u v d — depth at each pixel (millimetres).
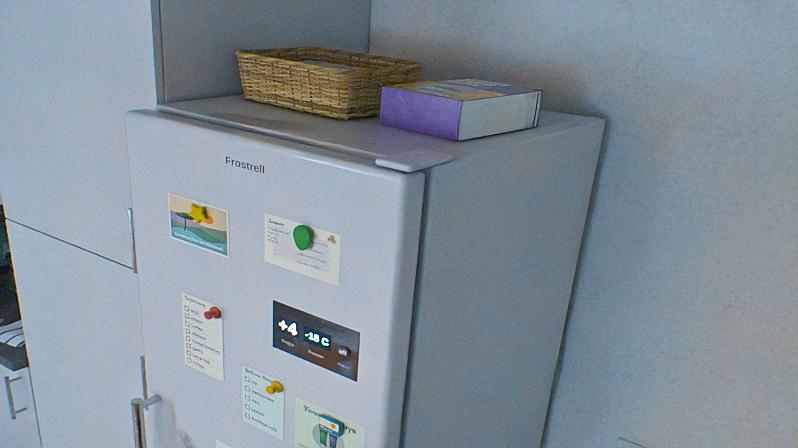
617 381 1741
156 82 1416
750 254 1480
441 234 1167
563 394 1839
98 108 1542
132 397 1839
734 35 1373
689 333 1604
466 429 1487
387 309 1143
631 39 1479
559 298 1636
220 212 1292
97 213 1668
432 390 1319
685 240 1545
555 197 1446
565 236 1547
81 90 1556
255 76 1442
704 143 1463
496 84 1395
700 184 1492
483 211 1245
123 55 1442
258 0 1533
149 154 1355
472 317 1344
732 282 1518
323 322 1232
